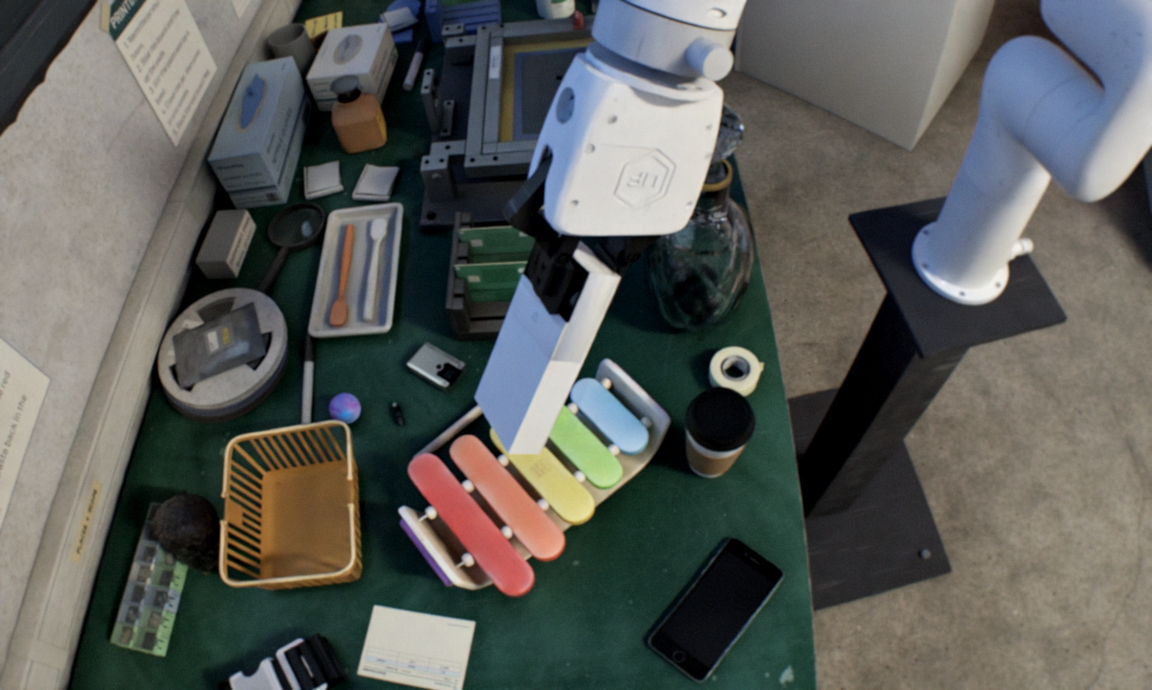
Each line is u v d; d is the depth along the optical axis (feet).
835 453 3.663
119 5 2.904
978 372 4.589
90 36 2.730
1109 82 1.365
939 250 2.333
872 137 6.166
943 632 3.662
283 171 3.567
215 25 3.765
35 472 2.375
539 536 2.141
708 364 2.554
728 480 2.281
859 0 5.355
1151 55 1.213
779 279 5.520
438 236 3.223
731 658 1.941
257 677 2.147
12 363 2.299
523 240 2.831
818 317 5.231
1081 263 4.812
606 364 2.401
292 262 3.333
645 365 2.615
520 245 2.857
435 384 2.750
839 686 3.685
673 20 1.095
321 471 2.644
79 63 2.670
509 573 2.090
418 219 3.313
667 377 2.565
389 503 2.525
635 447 2.235
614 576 2.190
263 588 2.427
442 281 3.067
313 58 4.119
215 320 3.021
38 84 2.439
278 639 2.303
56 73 2.537
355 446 2.693
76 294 2.666
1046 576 3.616
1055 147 1.587
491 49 3.575
